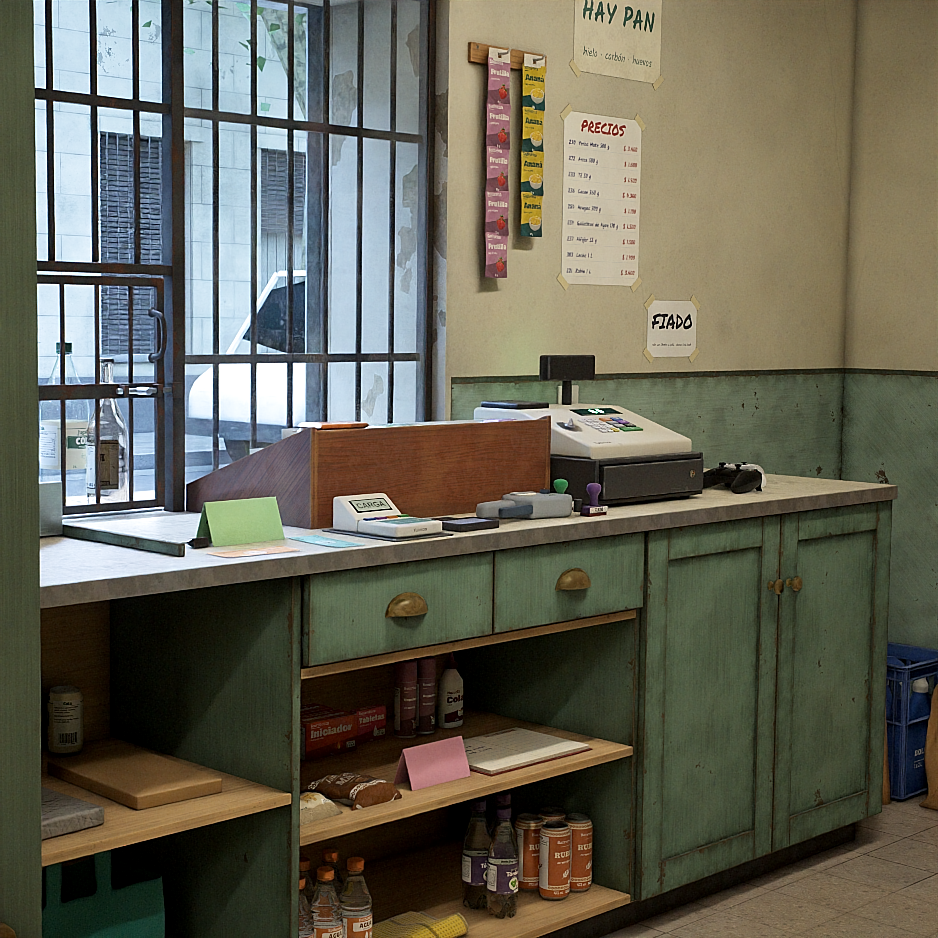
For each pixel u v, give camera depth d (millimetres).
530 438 3667
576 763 3513
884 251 5059
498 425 3593
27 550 949
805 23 4896
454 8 3901
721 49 4624
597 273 4323
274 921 3018
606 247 4341
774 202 4853
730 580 3833
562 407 3944
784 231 4899
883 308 5072
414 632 3124
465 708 3973
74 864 3045
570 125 4210
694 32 4535
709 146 4618
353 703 3805
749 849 3948
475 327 4025
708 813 3836
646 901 3798
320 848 3766
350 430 3296
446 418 3978
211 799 2925
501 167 3991
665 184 4495
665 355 4546
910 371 5020
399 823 3935
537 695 3829
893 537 5089
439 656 3990
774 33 4792
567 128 4203
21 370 938
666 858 3736
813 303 5031
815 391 5072
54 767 3051
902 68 4988
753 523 3867
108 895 2906
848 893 4000
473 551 3202
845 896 3979
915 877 4123
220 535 3002
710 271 4663
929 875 4140
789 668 4014
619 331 4404
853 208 5124
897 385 5052
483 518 3335
